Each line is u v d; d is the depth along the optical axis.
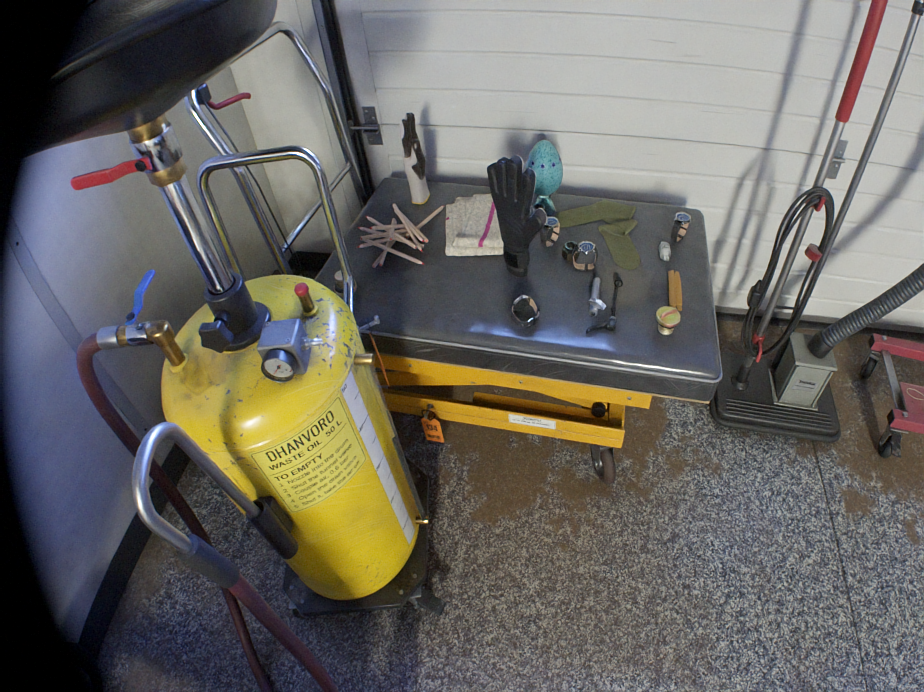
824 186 1.449
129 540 1.192
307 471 0.743
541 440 1.494
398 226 1.233
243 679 1.058
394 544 1.048
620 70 1.312
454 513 1.345
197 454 0.563
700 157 1.449
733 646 1.120
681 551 1.275
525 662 1.107
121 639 1.082
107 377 1.116
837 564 1.236
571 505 1.360
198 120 0.876
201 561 0.538
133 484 0.453
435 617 1.170
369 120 1.491
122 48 0.317
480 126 1.470
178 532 0.507
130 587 1.173
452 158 1.556
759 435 1.503
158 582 1.190
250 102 1.541
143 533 1.245
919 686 1.023
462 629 1.153
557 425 1.270
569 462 1.446
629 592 1.209
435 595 1.204
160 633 1.106
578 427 1.259
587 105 1.389
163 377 0.687
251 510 0.683
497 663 1.105
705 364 0.993
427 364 1.147
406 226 1.245
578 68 1.323
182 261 1.359
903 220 1.478
